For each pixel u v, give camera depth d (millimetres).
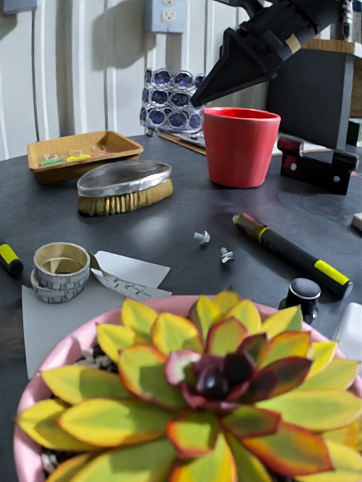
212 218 338
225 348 101
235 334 105
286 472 62
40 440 77
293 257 257
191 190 405
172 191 401
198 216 342
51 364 110
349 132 744
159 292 233
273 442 72
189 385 86
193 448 67
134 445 78
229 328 106
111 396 95
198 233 287
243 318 121
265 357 90
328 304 222
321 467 60
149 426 82
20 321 200
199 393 81
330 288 230
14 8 393
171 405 86
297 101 724
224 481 64
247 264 267
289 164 453
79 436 75
